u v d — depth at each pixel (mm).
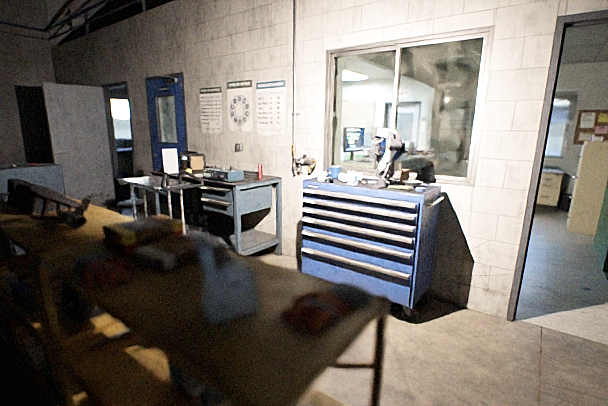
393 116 2781
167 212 5079
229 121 3912
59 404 1405
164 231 1319
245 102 3705
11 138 6339
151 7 8142
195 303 884
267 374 630
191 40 4061
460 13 2328
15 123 6354
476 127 2429
